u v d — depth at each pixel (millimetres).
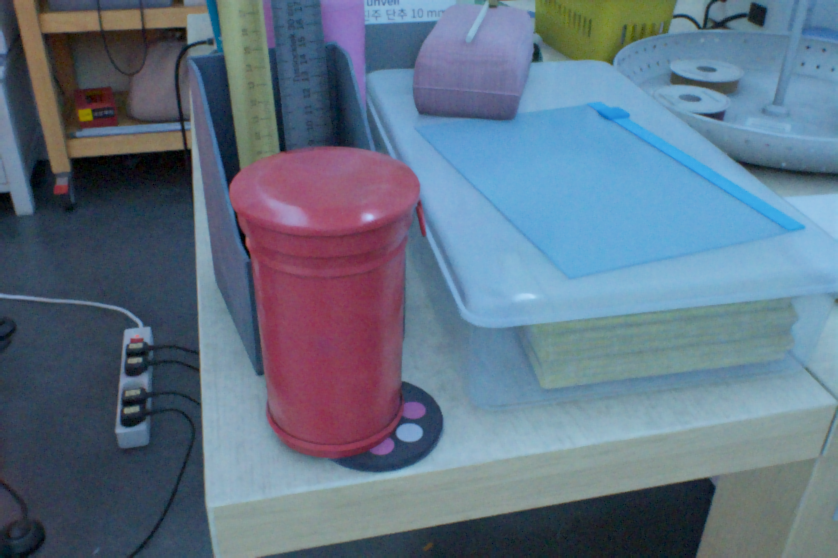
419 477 410
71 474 1411
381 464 406
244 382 464
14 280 1924
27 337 1738
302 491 398
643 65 907
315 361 377
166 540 1296
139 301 1860
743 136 691
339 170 372
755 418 449
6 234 2106
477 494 427
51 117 2104
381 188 359
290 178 365
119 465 1431
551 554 1287
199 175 691
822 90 884
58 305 1840
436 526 1330
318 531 413
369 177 367
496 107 587
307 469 408
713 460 458
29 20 1977
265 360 401
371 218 341
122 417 1442
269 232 343
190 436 1495
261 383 463
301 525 408
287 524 405
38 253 2029
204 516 1338
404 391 453
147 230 2137
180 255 2034
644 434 435
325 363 378
